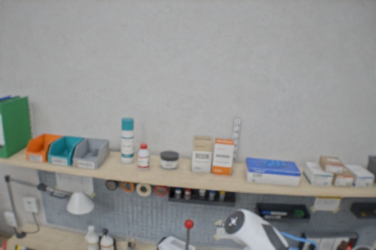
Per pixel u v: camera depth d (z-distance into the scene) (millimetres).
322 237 1242
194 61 1107
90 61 1134
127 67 1132
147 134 1217
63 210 1356
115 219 1342
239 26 1049
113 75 1147
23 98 1117
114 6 1055
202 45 1084
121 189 1283
